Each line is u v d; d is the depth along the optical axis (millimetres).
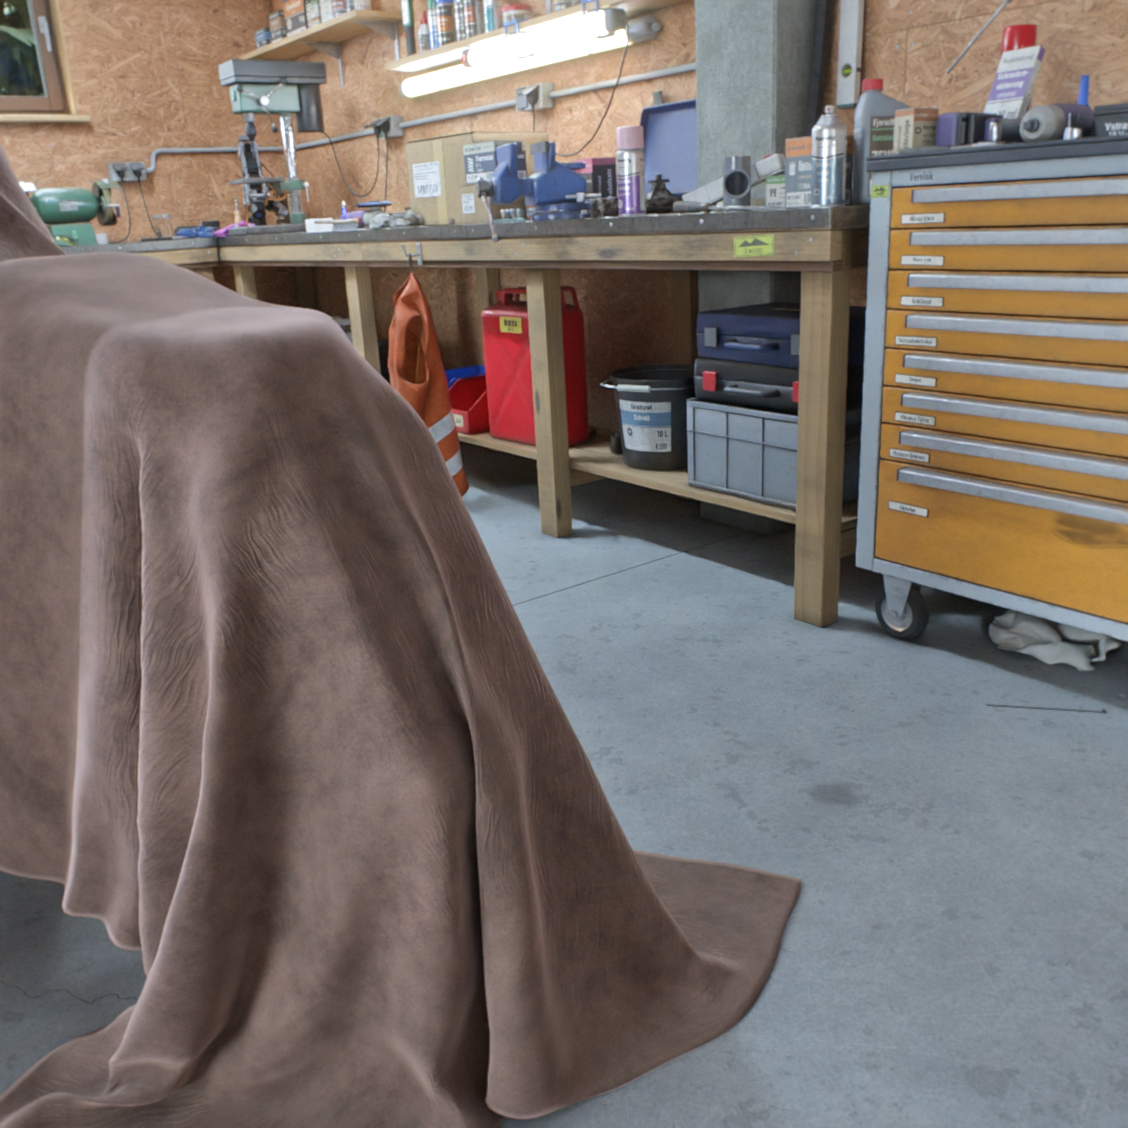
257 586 982
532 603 2531
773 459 2392
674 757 1788
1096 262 1645
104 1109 1105
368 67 4377
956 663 2080
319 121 4309
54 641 1114
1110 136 1570
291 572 981
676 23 2986
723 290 2854
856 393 2324
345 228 3688
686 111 3019
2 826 1212
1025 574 1876
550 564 2804
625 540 2969
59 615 1100
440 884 1012
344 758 1010
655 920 1206
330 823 1033
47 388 1026
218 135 4926
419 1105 1087
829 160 1986
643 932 1199
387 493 1036
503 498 3482
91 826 1150
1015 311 1772
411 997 1042
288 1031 1074
